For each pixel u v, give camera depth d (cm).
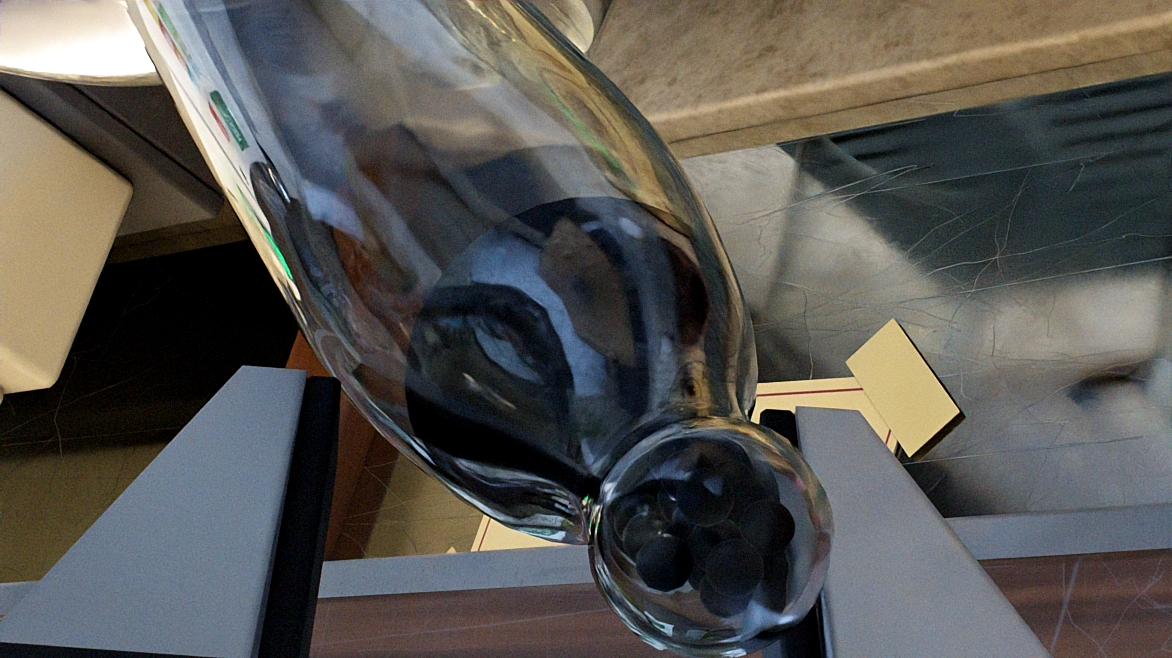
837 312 84.5
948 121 85.5
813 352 84.3
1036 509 75.8
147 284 109.4
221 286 106.0
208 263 107.4
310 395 17.1
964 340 80.6
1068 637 44.3
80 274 95.6
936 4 86.6
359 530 93.6
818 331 84.6
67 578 14.8
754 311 86.8
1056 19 82.9
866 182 86.5
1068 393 77.2
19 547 105.9
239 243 106.7
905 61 86.2
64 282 95.1
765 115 90.5
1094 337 77.6
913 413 80.2
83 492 105.0
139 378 106.4
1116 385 76.2
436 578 55.7
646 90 93.6
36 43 58.2
